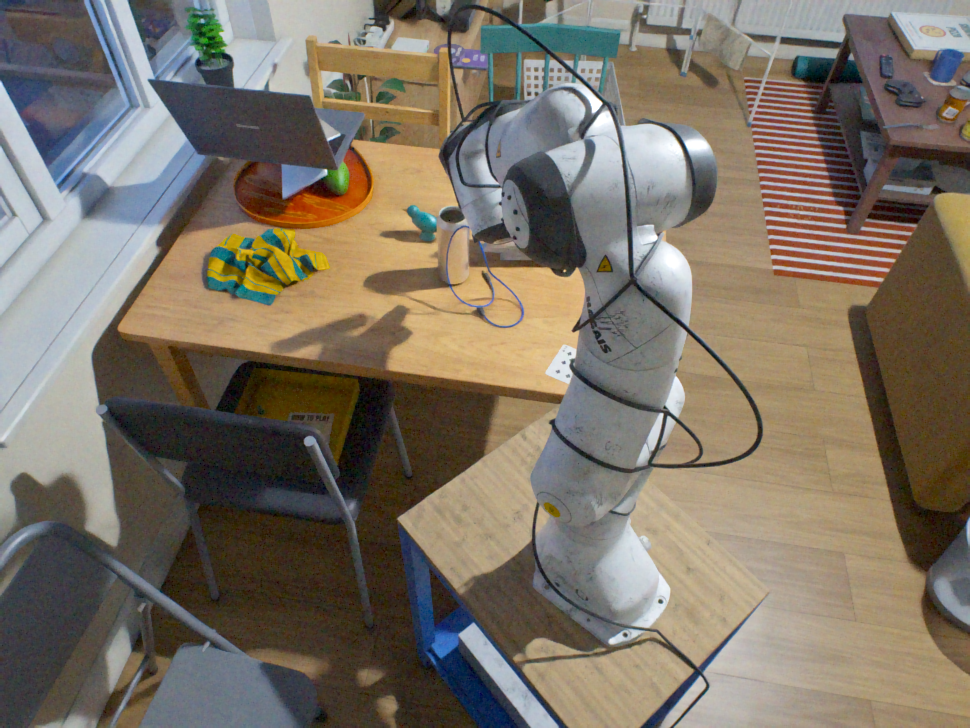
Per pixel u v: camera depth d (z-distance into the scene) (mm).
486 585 1107
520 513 1188
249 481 1540
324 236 1620
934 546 1956
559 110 719
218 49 1817
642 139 672
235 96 1379
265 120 1436
